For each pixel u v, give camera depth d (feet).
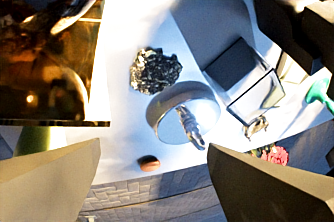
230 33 0.819
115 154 1.248
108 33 0.678
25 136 0.726
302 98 1.472
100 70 0.419
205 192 8.741
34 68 0.358
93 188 5.381
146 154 1.347
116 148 1.203
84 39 0.496
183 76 0.935
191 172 6.312
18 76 0.328
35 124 0.285
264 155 2.333
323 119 2.154
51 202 0.176
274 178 0.164
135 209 7.876
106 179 1.473
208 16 0.733
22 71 0.341
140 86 0.888
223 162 0.272
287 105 1.462
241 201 0.218
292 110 1.565
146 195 6.826
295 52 0.631
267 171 0.182
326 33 0.450
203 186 7.900
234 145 1.661
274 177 0.165
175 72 0.883
